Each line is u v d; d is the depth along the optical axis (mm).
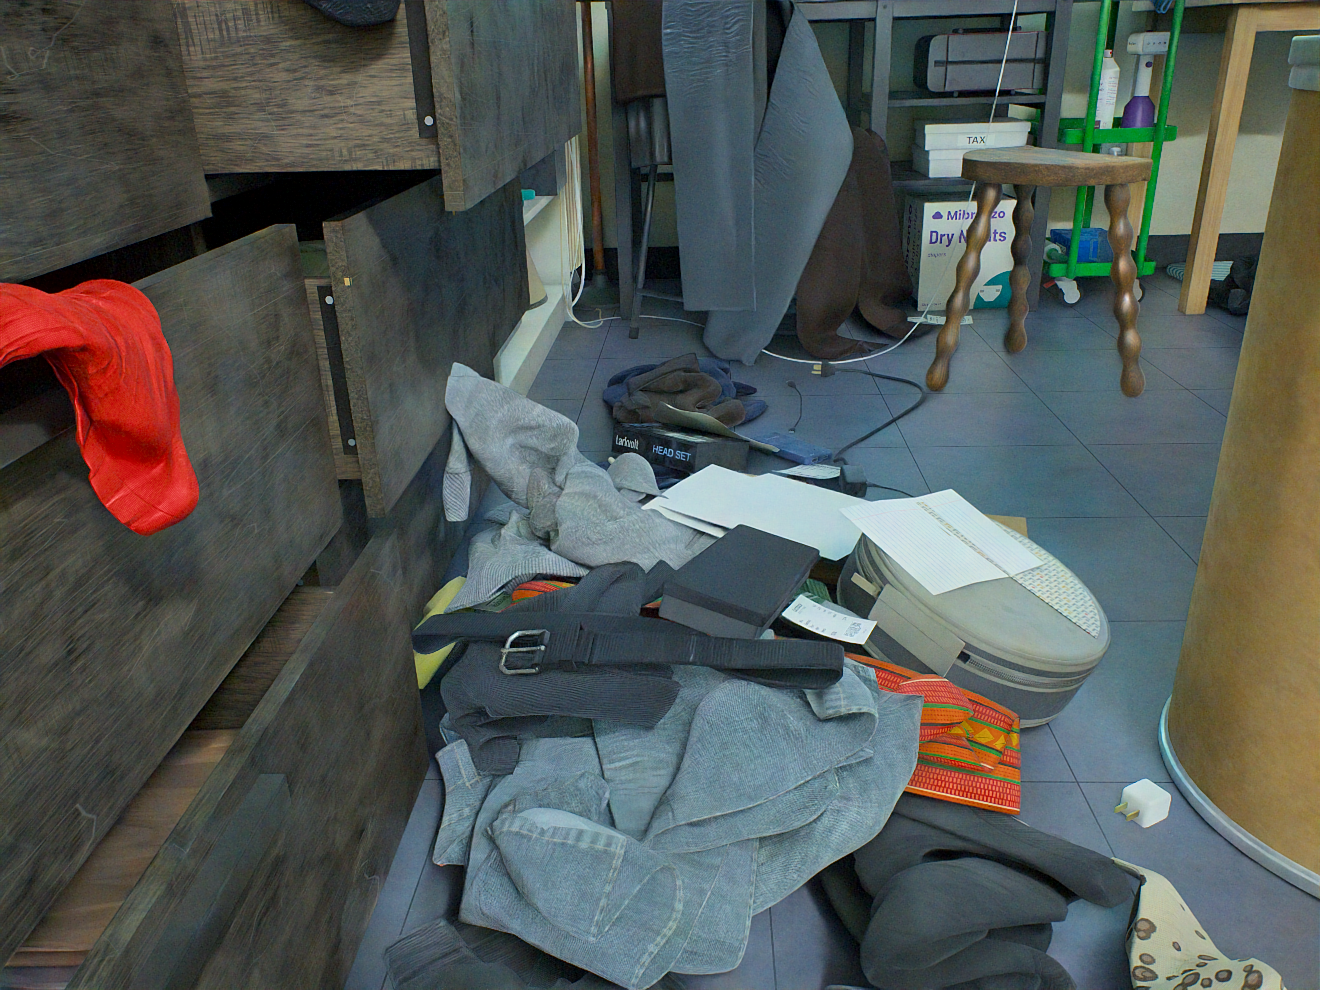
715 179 2248
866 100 3013
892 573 1019
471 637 934
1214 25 2494
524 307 1624
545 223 2674
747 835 781
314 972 720
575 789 768
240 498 714
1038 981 723
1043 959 739
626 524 1115
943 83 2541
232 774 606
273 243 772
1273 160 3028
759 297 2294
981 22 2918
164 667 612
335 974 760
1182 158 3037
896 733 840
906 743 832
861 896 821
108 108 674
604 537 1109
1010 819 828
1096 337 2462
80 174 643
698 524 1201
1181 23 2427
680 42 2203
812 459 1774
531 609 961
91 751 540
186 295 643
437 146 808
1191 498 1597
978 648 973
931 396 2093
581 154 3109
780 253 2231
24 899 486
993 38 2496
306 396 832
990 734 911
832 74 2989
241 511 715
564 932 714
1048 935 790
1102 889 761
